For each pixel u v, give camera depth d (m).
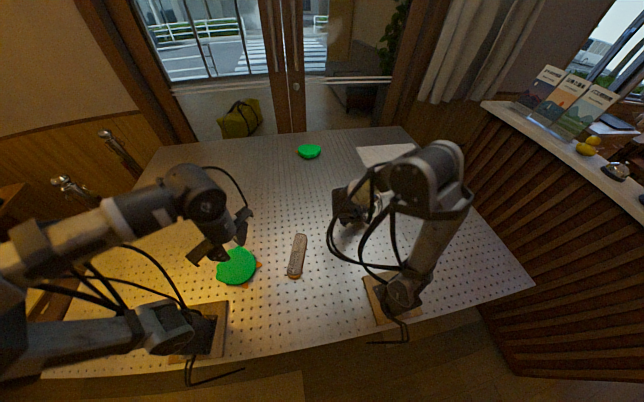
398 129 1.121
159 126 1.010
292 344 0.450
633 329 0.487
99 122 0.921
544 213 0.770
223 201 0.266
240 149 0.956
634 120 1.439
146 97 0.893
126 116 0.936
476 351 1.031
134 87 0.836
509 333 0.972
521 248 0.884
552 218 0.741
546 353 0.773
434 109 1.276
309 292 0.521
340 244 0.619
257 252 0.595
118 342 0.238
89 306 0.468
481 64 1.007
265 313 0.484
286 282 0.537
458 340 1.070
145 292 0.503
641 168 1.633
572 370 0.664
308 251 0.601
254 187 0.780
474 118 1.397
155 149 1.121
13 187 0.867
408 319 0.479
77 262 0.161
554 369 0.737
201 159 0.899
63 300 0.764
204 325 0.416
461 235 0.647
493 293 0.519
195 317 0.396
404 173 0.230
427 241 0.278
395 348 1.051
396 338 1.083
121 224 0.177
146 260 0.565
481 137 1.018
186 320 0.363
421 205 0.233
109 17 0.660
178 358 0.401
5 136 0.813
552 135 0.708
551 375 0.746
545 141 0.683
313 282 0.539
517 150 0.844
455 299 0.510
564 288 0.713
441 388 0.926
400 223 0.677
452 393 0.909
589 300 0.626
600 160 0.608
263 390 0.920
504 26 0.783
